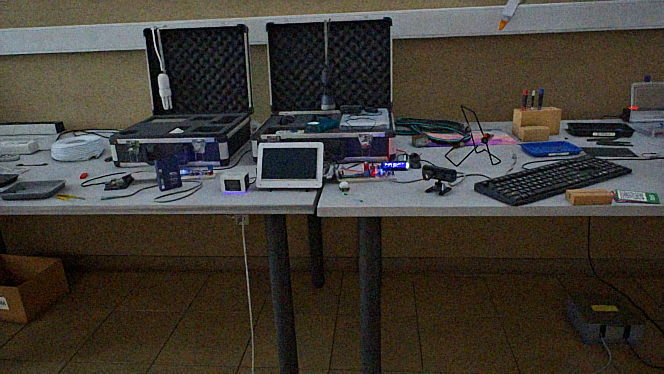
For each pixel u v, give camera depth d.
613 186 1.245
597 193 1.143
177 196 1.318
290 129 1.649
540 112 1.706
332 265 2.343
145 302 2.176
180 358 1.809
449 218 2.209
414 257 2.292
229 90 1.854
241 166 1.552
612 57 1.905
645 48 1.883
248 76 1.793
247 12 1.975
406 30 1.890
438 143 1.696
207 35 1.810
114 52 2.085
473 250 2.254
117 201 1.303
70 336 1.965
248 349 1.840
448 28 1.873
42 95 2.185
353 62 1.810
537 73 1.952
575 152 1.502
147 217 2.355
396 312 2.021
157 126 1.661
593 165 1.348
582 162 1.368
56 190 1.380
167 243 2.397
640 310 1.960
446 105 2.031
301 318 2.011
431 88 2.013
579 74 1.939
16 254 2.505
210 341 1.895
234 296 2.190
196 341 1.899
